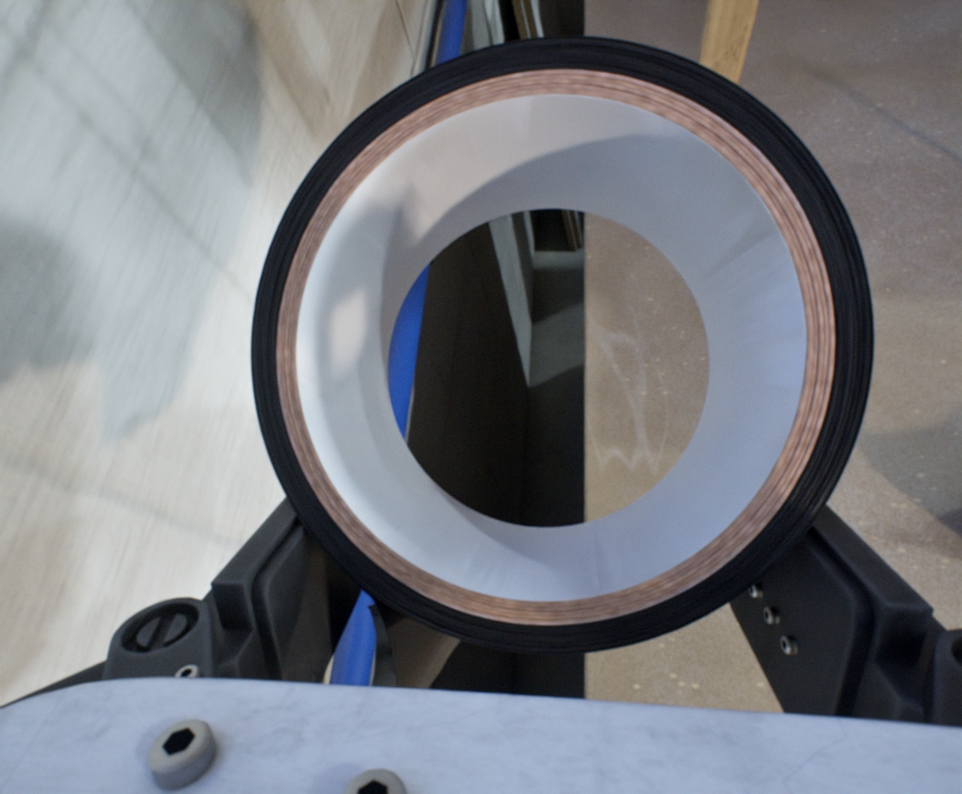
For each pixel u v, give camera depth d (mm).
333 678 285
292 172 285
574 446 1236
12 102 147
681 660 242
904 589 65
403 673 90
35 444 152
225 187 232
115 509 178
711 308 112
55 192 159
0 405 143
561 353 1344
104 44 175
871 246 303
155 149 195
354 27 361
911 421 261
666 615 79
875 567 69
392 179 90
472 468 704
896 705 61
